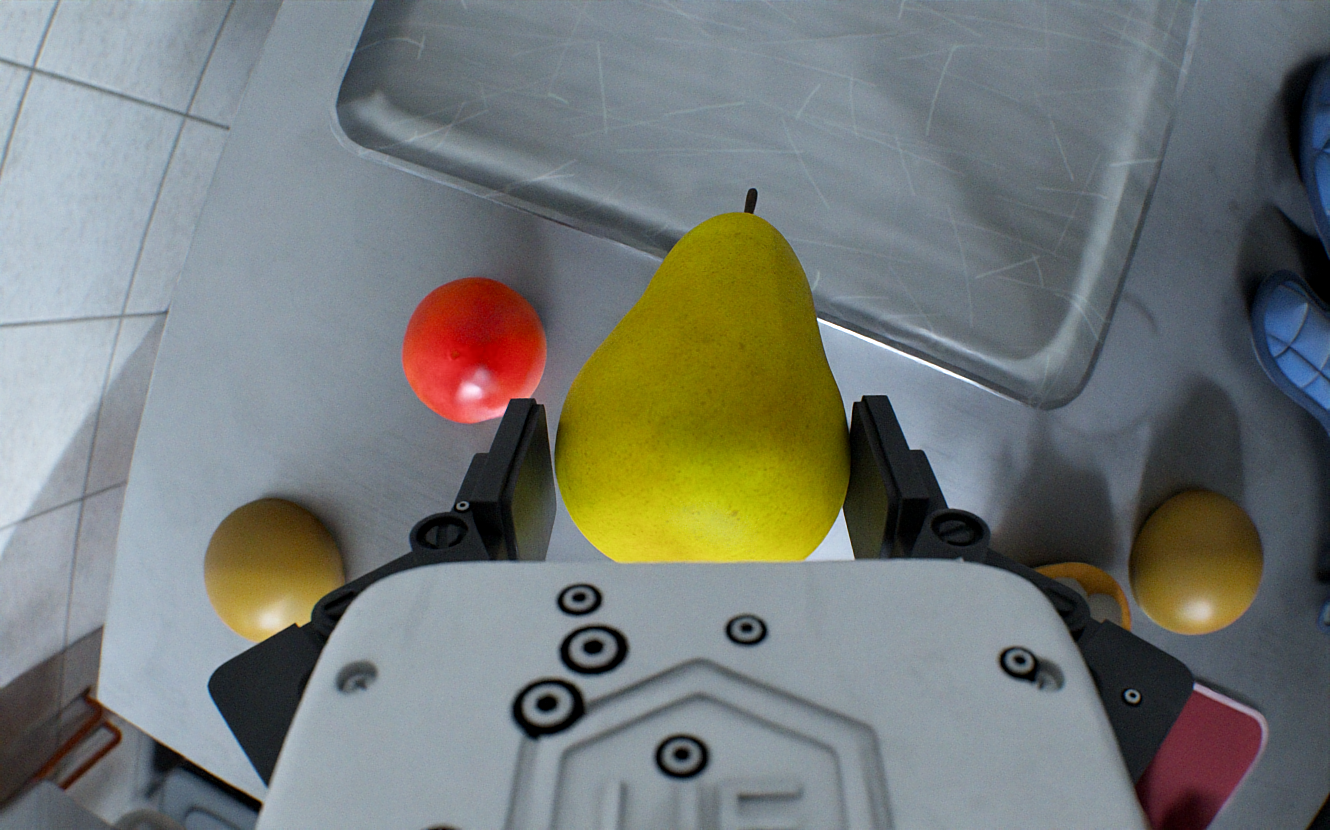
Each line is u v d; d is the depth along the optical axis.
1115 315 0.314
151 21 0.504
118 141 0.534
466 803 0.071
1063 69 0.299
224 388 0.333
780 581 0.099
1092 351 0.298
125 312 0.638
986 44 0.299
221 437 0.336
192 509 0.342
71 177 0.497
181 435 0.337
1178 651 0.336
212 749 0.362
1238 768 0.342
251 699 0.107
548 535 0.172
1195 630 0.303
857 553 0.163
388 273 0.323
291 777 0.074
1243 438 0.319
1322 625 0.316
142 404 0.722
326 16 0.307
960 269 0.313
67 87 0.450
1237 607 0.290
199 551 0.345
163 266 0.672
